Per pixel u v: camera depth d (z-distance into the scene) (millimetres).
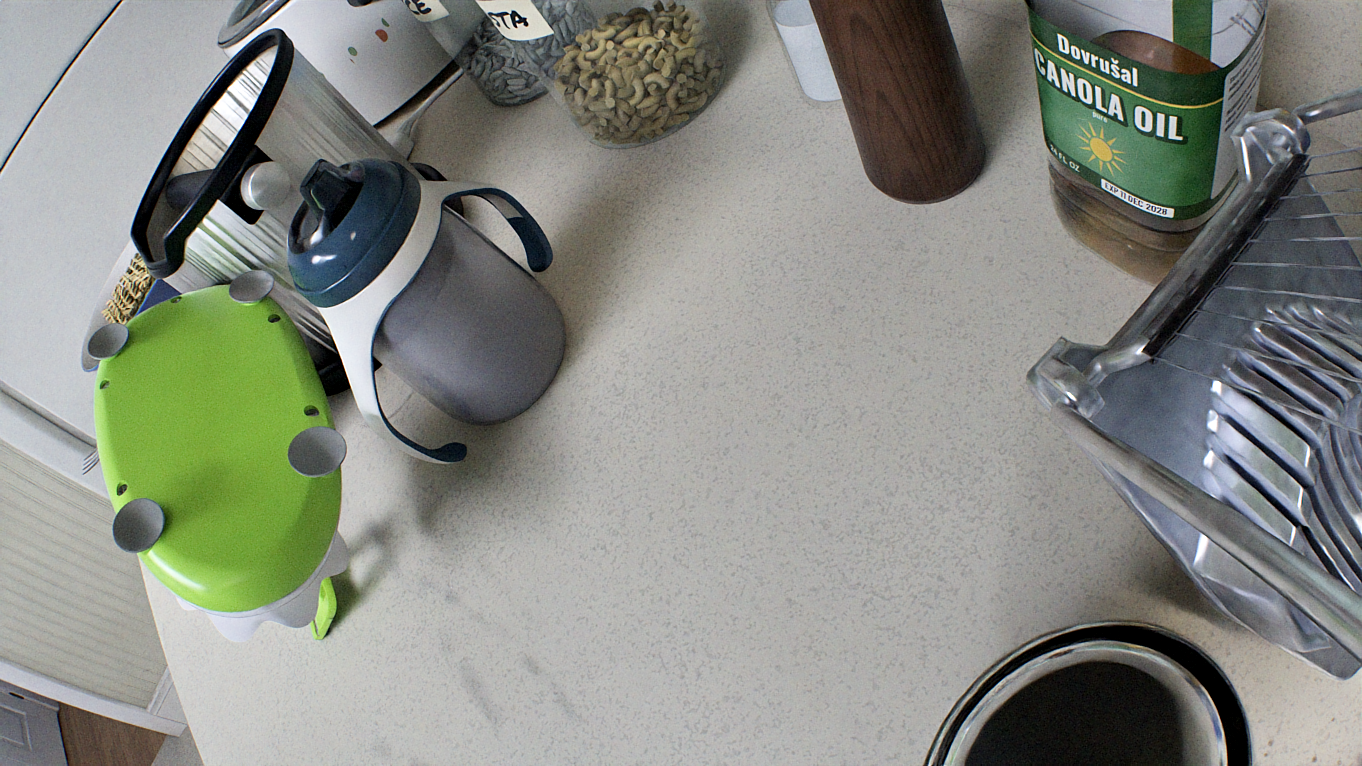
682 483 293
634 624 273
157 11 506
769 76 385
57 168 496
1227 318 112
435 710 290
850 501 261
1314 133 234
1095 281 257
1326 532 112
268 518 247
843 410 279
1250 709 167
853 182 327
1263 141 102
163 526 223
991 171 299
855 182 326
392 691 303
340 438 273
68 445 609
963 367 266
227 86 381
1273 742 158
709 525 280
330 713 312
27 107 441
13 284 499
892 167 290
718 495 284
